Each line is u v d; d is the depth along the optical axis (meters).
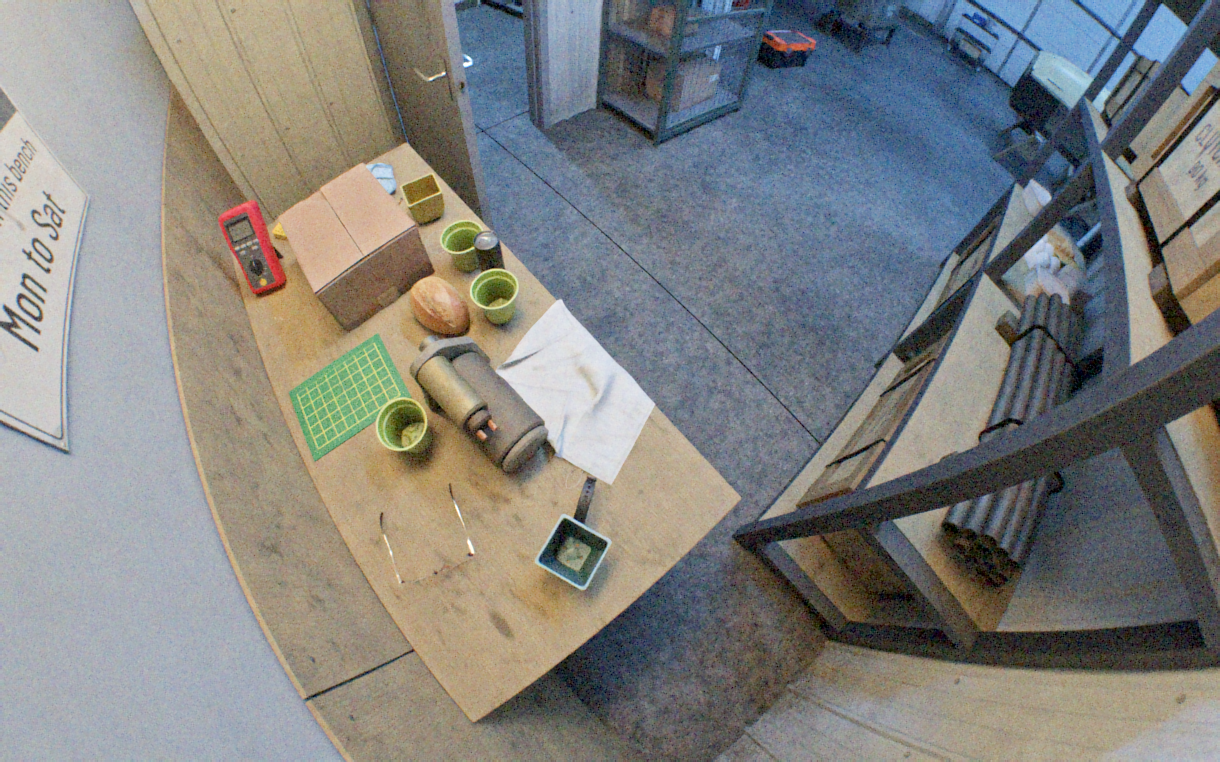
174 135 0.784
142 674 0.148
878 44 4.034
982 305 1.094
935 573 0.743
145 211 0.516
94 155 0.357
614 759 0.937
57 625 0.102
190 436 0.408
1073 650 0.378
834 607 1.266
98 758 0.069
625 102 2.543
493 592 0.653
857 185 2.496
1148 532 0.399
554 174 2.327
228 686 0.223
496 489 0.731
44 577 0.111
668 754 1.151
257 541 0.419
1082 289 1.069
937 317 1.440
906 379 1.420
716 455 1.669
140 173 0.530
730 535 1.531
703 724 1.205
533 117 2.517
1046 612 0.568
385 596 0.632
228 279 0.842
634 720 1.214
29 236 0.191
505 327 0.873
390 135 1.856
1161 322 0.302
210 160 1.109
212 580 0.302
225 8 0.861
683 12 1.700
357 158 1.820
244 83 1.146
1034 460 0.384
